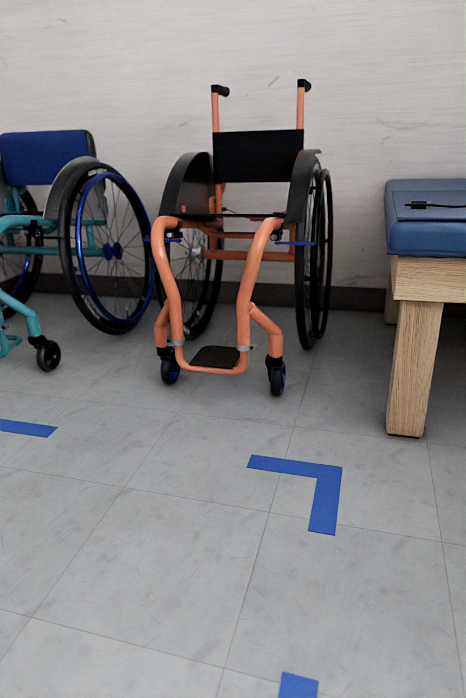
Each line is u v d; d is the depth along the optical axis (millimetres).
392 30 1519
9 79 1919
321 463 1046
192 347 1646
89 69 1819
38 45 1834
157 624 712
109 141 1912
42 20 1793
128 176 1950
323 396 1311
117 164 1942
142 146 1884
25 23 1814
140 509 934
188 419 1227
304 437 1137
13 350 1674
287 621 710
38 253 1777
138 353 1615
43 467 1065
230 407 1274
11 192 1814
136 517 915
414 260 932
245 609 730
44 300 2192
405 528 867
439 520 882
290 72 1643
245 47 1649
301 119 1433
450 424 1167
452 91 1542
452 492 949
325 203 1786
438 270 928
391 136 1639
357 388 1345
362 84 1600
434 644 671
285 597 746
